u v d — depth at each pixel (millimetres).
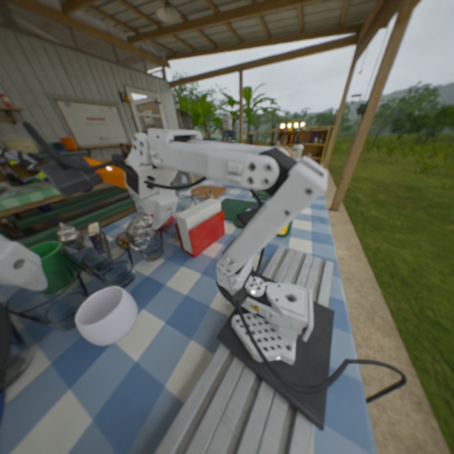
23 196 1025
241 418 160
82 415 187
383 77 1382
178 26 2825
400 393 660
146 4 2477
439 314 948
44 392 206
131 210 2108
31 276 161
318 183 88
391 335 842
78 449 167
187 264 396
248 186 108
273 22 2777
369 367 735
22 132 2365
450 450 541
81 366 228
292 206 102
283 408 160
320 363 185
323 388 147
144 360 230
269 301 193
